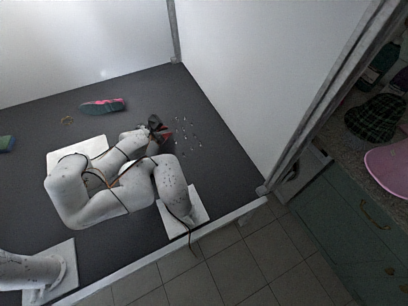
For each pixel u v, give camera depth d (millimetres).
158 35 1305
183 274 1396
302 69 513
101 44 1198
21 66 1105
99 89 1320
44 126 1145
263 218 1606
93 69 1287
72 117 1183
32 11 959
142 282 1371
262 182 949
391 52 926
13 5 916
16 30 985
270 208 1651
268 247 1489
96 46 1194
